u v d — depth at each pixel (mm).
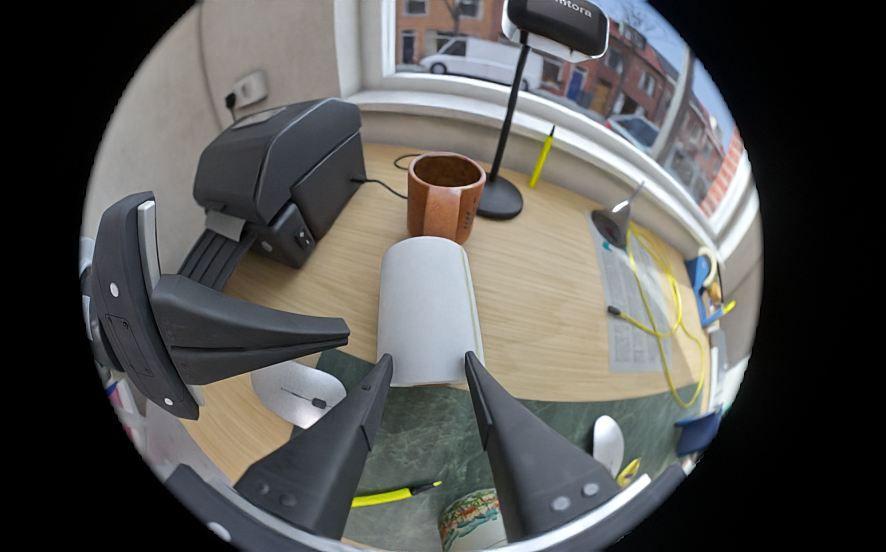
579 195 352
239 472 80
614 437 100
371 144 411
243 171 136
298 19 177
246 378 152
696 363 118
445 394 165
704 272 182
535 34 59
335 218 281
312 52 255
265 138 133
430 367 110
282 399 130
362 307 211
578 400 152
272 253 205
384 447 135
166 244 346
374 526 78
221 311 62
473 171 222
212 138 420
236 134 153
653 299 216
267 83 313
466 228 235
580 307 215
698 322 170
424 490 105
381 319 146
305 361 175
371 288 224
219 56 193
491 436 52
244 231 180
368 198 306
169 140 236
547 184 359
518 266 247
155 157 204
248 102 324
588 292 227
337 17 193
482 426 62
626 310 208
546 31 52
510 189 310
